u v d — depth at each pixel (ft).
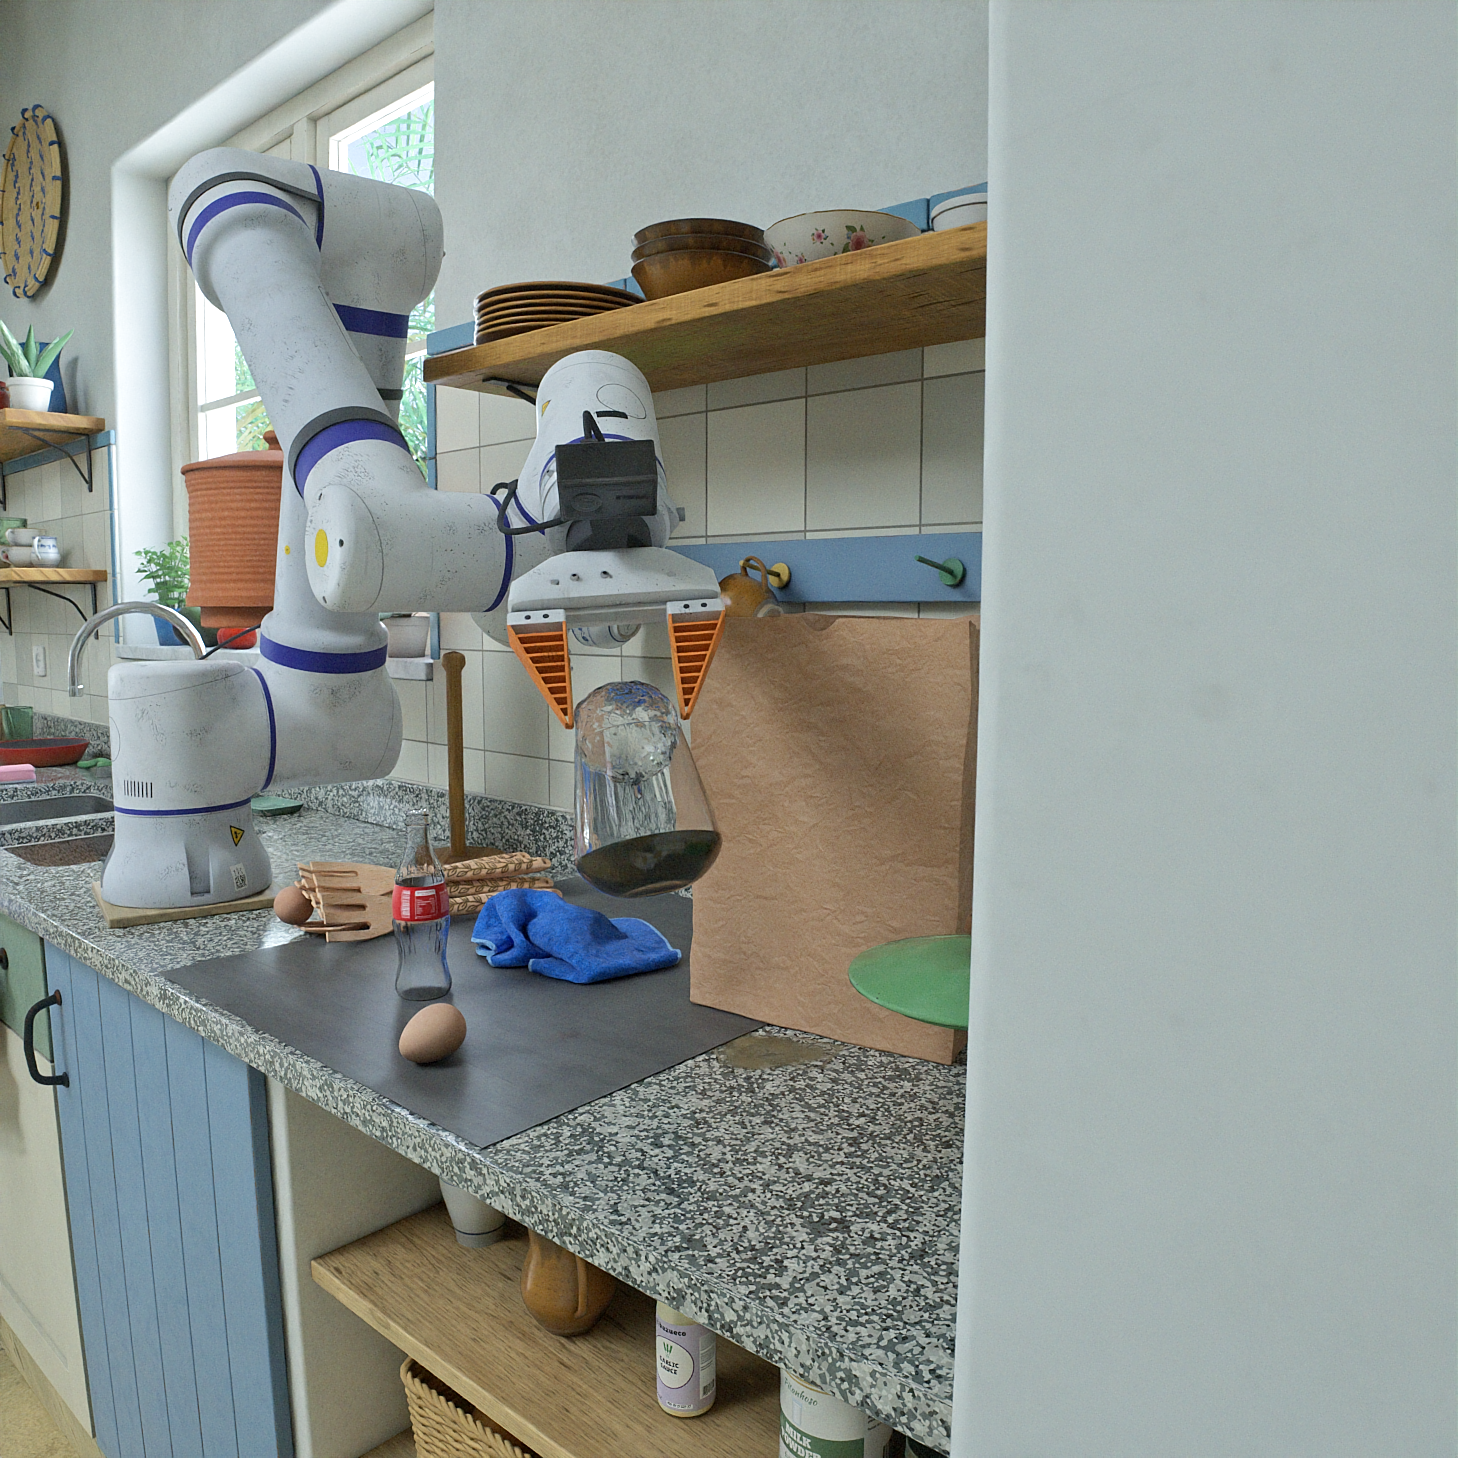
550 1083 2.757
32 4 9.087
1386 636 0.794
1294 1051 0.857
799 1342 1.809
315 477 2.904
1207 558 0.874
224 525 4.891
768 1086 2.760
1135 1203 0.952
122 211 8.188
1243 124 0.826
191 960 3.693
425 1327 3.086
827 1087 2.754
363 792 6.161
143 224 8.315
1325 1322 0.852
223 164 3.643
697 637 2.480
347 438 2.928
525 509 2.976
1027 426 0.965
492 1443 3.170
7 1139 5.298
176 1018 3.396
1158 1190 0.937
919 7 3.640
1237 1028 0.885
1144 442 0.899
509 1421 2.760
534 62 4.905
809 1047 3.011
